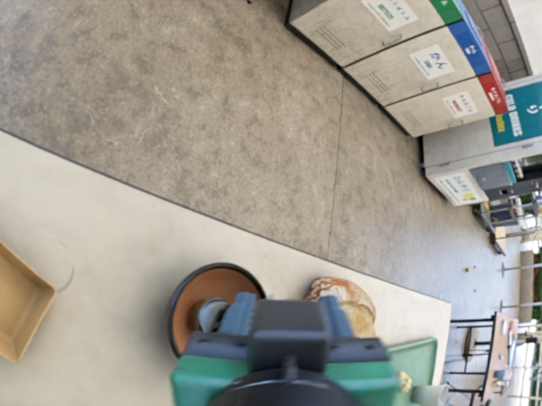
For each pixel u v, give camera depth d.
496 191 2.536
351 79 2.133
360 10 1.548
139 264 0.399
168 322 0.347
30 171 0.324
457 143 2.428
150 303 0.399
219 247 0.480
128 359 0.365
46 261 0.324
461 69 1.732
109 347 0.353
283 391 0.079
